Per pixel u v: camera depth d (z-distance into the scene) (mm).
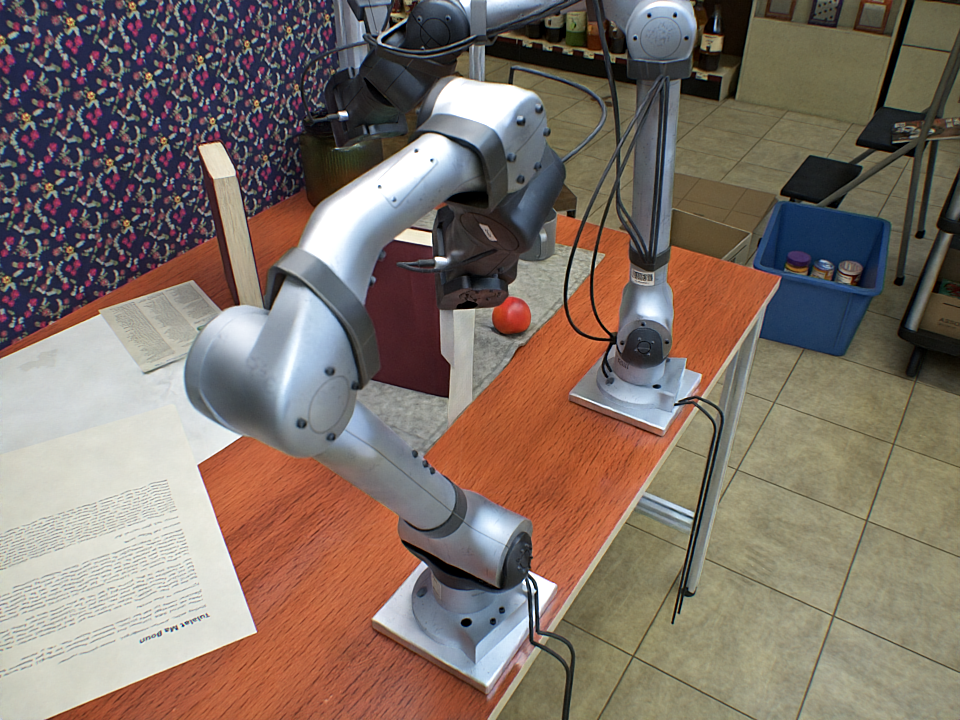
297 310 416
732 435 1517
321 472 976
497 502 939
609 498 945
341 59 1562
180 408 1067
